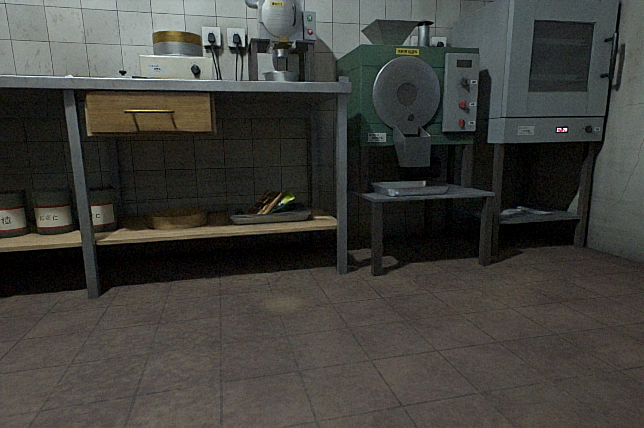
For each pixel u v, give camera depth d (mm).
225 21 2060
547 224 2475
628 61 1951
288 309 1467
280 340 1245
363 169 1887
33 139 1955
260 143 2202
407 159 1791
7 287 1743
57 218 1714
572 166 2280
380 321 1362
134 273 1891
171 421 900
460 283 1699
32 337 1297
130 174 2079
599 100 2019
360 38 2231
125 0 1945
